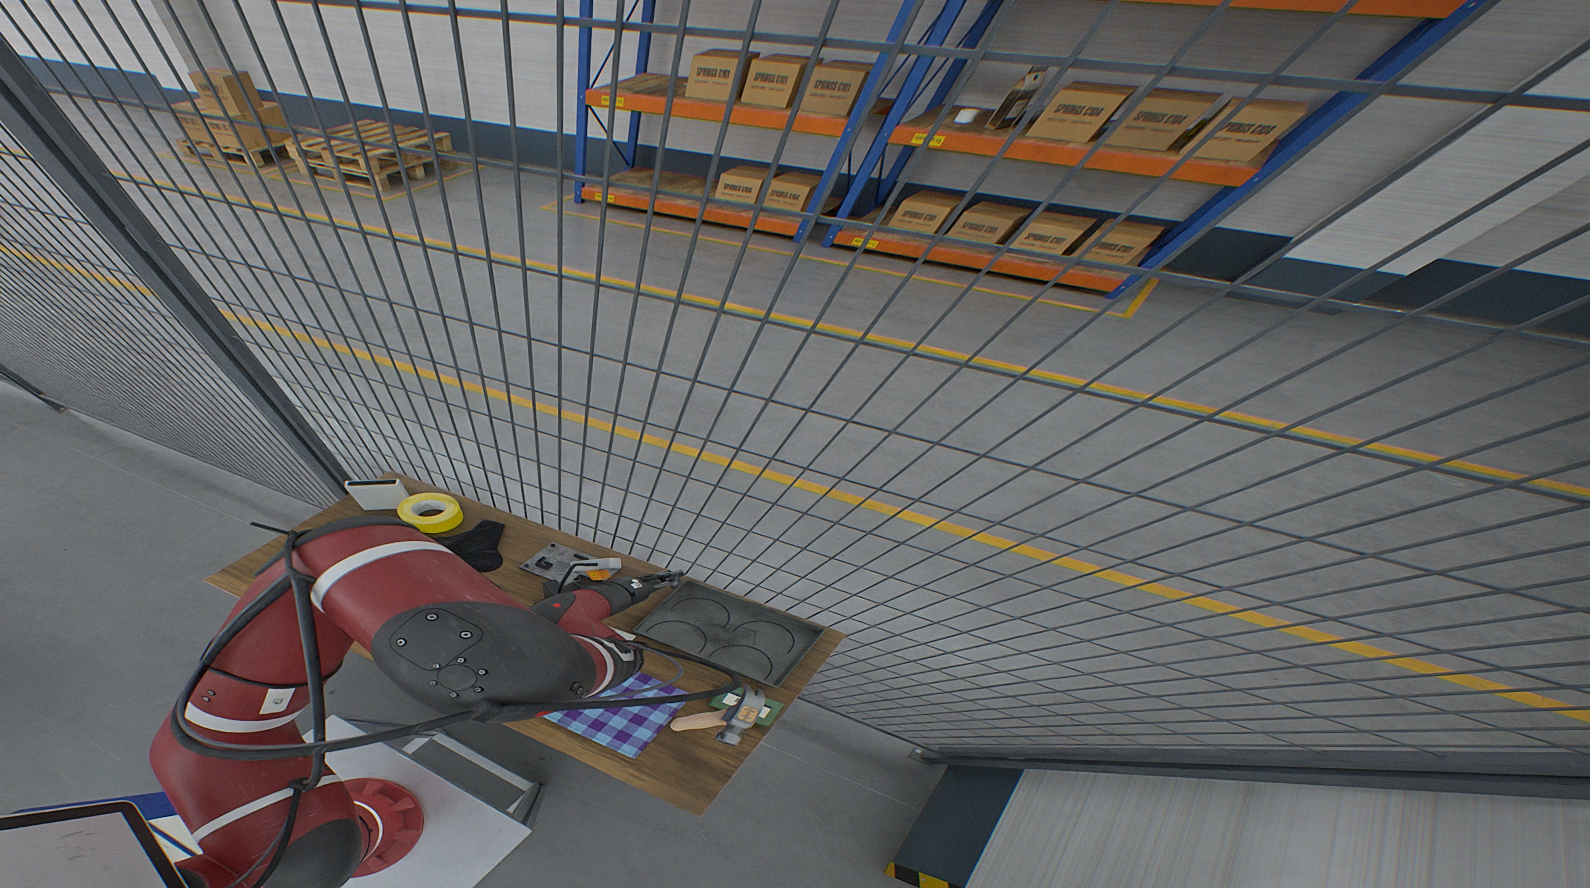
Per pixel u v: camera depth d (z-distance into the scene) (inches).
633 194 144.34
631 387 101.17
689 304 19.45
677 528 80.51
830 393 99.47
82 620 72.02
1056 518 80.91
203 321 37.73
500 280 126.11
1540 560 75.41
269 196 23.62
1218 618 70.43
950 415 95.38
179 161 24.06
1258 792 32.82
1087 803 41.70
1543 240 99.67
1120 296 13.57
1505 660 66.50
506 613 10.05
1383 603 71.53
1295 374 13.47
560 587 28.25
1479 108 90.20
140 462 90.29
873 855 54.55
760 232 139.84
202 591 74.61
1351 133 98.04
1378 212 98.10
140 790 59.02
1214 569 75.07
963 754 52.85
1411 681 65.00
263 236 141.45
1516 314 109.49
